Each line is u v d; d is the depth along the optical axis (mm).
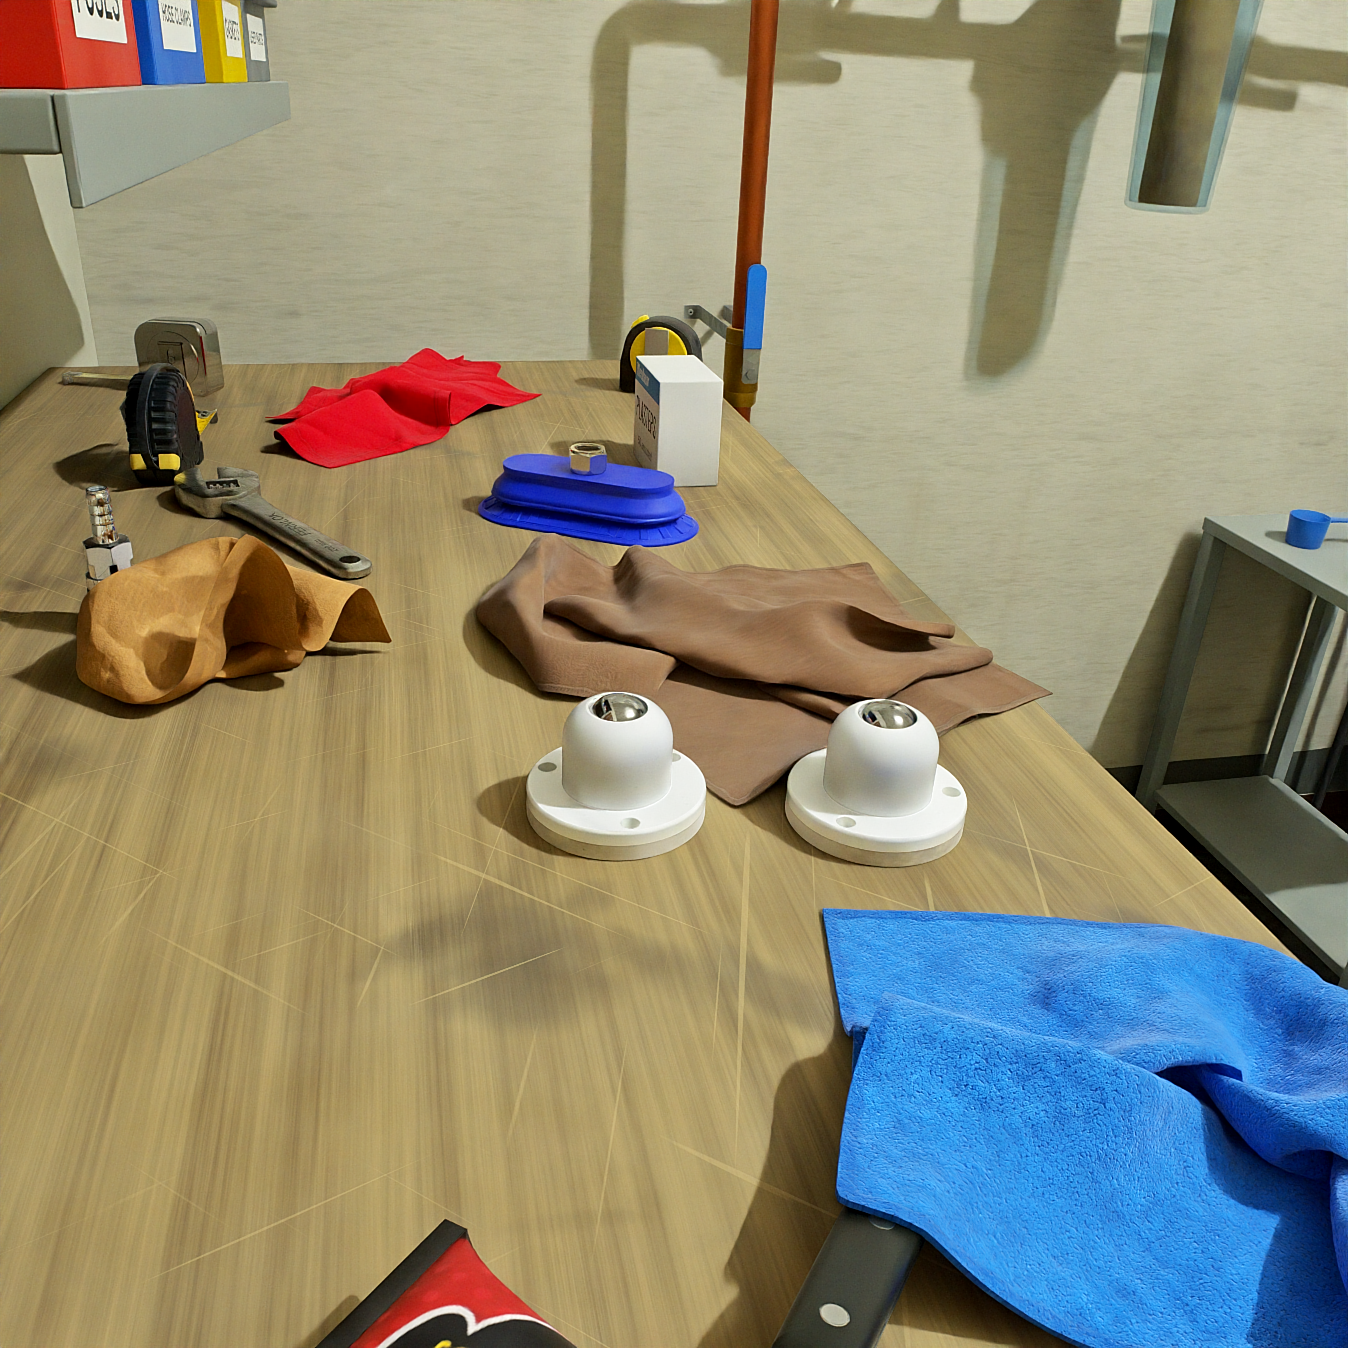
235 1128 314
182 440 791
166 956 374
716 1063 343
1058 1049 311
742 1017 360
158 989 360
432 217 1291
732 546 727
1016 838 453
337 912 397
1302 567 1483
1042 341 1509
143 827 437
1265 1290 279
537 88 1254
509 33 1224
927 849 433
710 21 1259
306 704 527
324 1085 329
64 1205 290
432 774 478
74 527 716
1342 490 1715
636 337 1049
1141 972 363
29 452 850
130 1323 263
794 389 1469
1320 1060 327
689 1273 281
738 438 951
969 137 1372
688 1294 276
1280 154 1460
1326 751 1950
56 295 1141
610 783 431
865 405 1498
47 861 416
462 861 426
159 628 524
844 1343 227
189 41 582
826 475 1531
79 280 1227
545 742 505
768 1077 338
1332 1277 282
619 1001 364
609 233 1338
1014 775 495
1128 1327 268
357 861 423
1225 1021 352
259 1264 278
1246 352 1578
